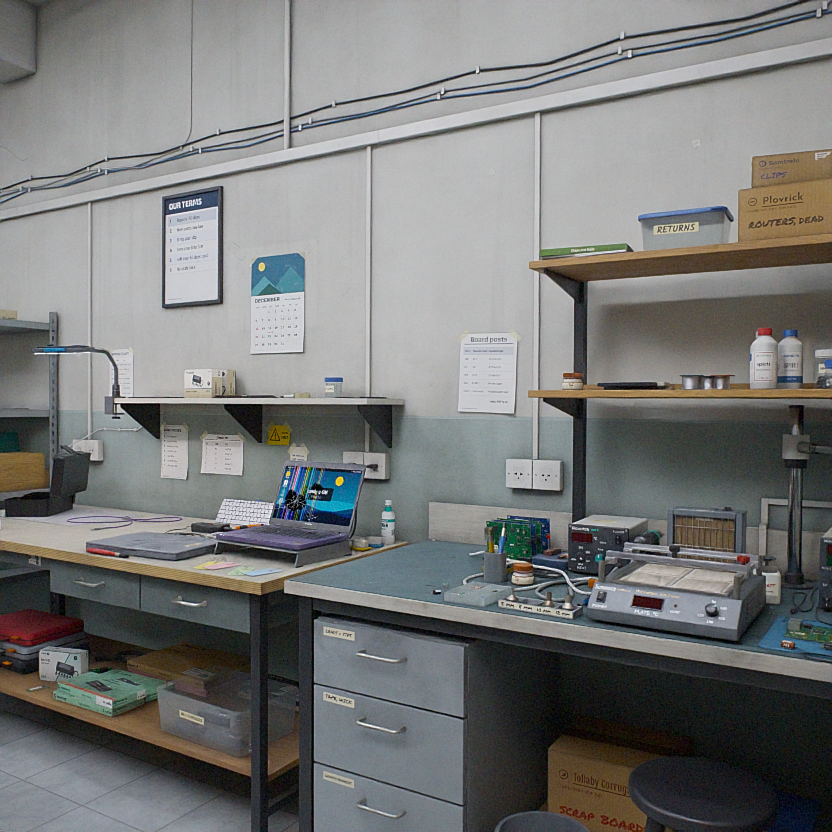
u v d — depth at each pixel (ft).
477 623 5.363
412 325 8.365
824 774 6.384
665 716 7.042
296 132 9.150
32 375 11.823
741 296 6.678
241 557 7.463
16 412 10.937
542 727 6.762
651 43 7.040
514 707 6.251
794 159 5.537
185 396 9.468
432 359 8.244
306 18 9.058
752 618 4.958
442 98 8.131
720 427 6.778
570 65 7.409
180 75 10.129
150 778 8.271
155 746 9.048
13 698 10.466
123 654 9.842
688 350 6.908
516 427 7.761
